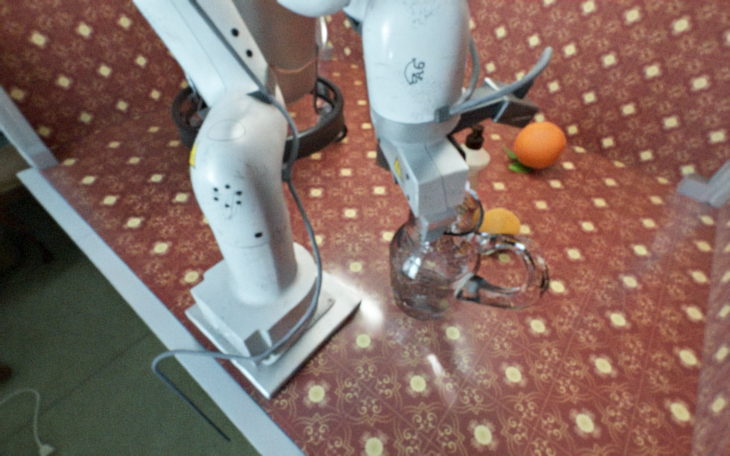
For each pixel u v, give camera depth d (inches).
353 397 16.96
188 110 28.64
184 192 26.88
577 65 30.40
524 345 19.26
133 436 46.13
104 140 31.31
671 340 19.87
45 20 26.22
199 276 21.50
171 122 33.96
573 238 25.26
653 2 25.34
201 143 11.41
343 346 18.75
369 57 9.48
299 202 14.20
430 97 9.85
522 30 31.57
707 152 28.09
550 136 27.79
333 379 17.52
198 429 47.03
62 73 28.44
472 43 10.90
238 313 15.92
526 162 29.49
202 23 12.41
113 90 31.80
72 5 26.98
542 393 17.49
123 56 31.15
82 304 59.31
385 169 29.99
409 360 18.37
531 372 18.21
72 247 67.79
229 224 12.65
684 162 29.40
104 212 25.00
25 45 26.02
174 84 35.73
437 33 8.55
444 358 18.54
